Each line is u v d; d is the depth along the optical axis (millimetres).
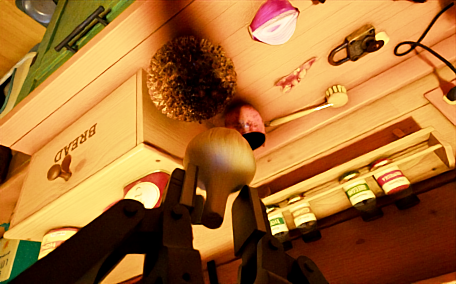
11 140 518
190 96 367
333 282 489
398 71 585
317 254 524
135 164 357
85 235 77
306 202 538
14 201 847
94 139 426
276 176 652
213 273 618
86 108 495
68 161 444
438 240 437
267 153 686
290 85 566
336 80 593
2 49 1218
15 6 1090
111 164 354
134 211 92
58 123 510
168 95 362
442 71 555
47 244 438
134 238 94
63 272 66
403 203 443
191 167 137
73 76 434
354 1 439
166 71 355
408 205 448
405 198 443
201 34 424
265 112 630
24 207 462
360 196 478
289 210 582
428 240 444
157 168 378
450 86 526
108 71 441
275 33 399
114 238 81
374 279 459
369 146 566
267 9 369
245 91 555
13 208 880
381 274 457
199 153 147
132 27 390
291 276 109
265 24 380
